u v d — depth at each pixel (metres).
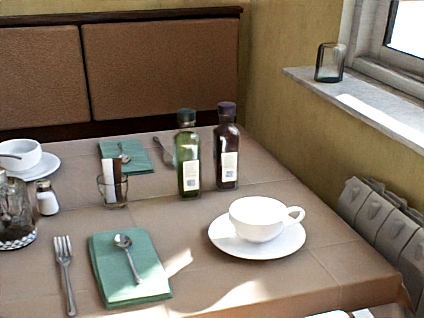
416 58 1.177
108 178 0.981
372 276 0.803
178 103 1.873
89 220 0.949
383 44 1.286
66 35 1.631
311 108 1.539
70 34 1.633
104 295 0.751
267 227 0.824
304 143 1.624
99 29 1.650
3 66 1.626
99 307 0.737
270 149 1.893
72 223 0.939
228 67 1.854
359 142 1.327
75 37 1.643
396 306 0.842
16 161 1.061
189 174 0.980
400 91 1.180
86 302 0.747
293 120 1.669
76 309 0.733
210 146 1.258
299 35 1.530
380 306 0.844
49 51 1.642
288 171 1.135
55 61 1.665
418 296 1.000
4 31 1.575
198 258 0.844
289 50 1.608
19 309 0.733
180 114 0.922
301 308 0.780
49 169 1.109
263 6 1.732
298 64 1.568
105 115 1.816
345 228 0.927
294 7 1.528
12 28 1.588
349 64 1.362
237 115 2.063
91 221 0.946
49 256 0.848
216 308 0.736
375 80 1.260
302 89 1.572
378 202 1.112
